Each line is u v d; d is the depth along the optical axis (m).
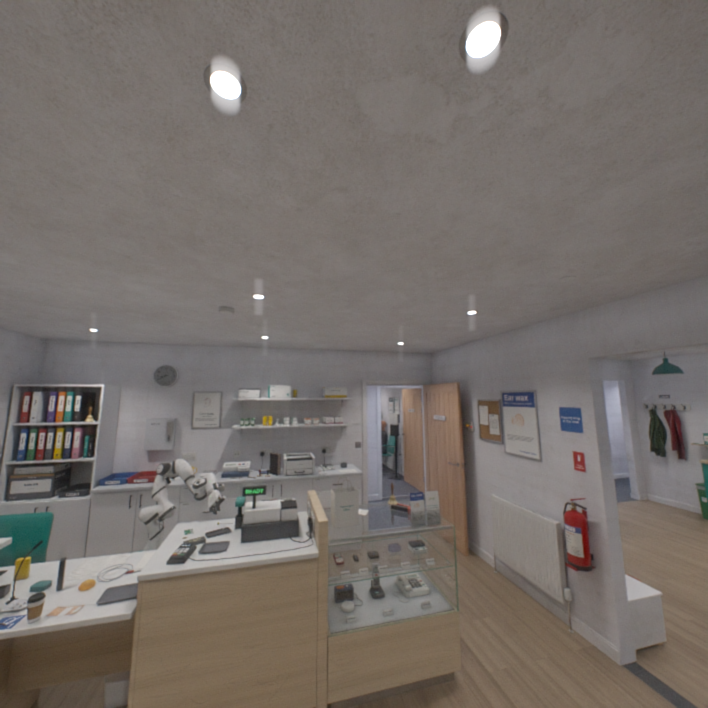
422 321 2.782
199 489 2.433
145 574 1.604
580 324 2.458
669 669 2.063
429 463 4.417
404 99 0.708
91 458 3.231
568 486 2.513
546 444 2.728
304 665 1.754
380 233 1.286
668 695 1.883
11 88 0.679
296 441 4.120
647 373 5.537
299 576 1.810
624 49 0.607
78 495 3.157
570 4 0.537
